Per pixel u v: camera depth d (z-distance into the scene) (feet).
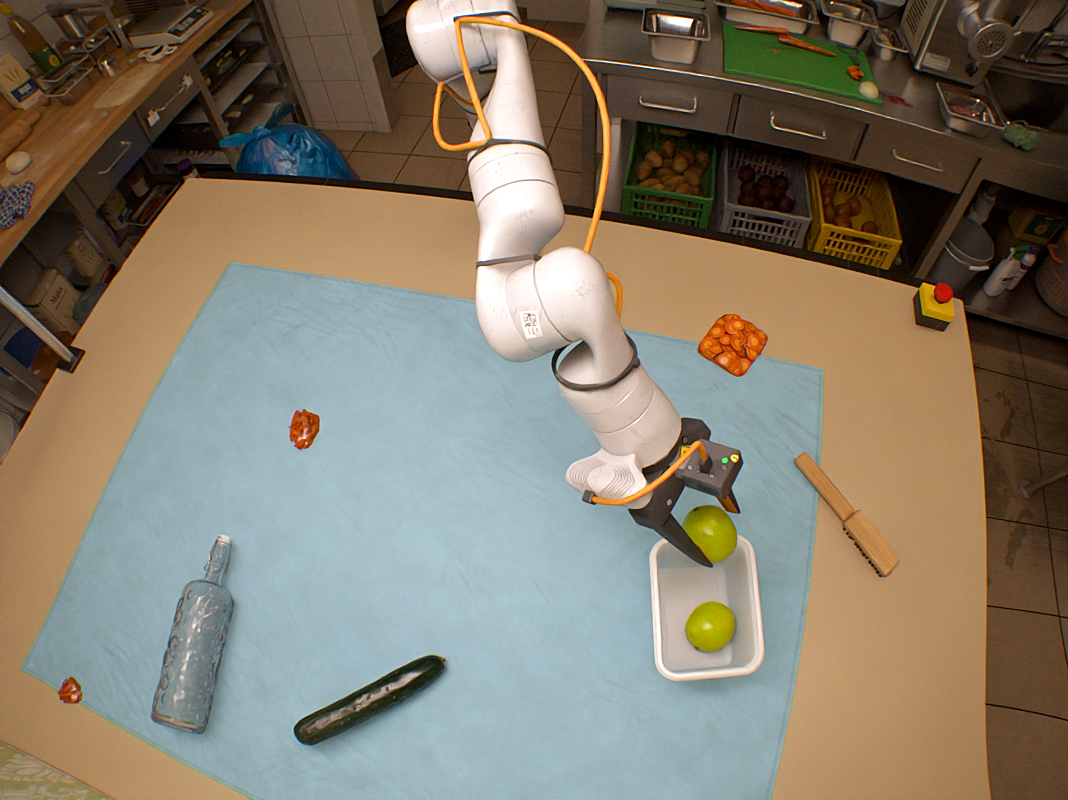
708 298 3.598
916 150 4.532
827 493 2.860
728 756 2.320
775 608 2.654
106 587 2.834
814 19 4.863
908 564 2.686
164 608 2.778
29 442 3.354
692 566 2.796
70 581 2.849
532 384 3.359
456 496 3.051
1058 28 4.870
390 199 4.210
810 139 4.871
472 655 2.644
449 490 3.070
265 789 2.310
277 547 2.948
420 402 3.341
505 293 1.466
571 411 3.260
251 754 2.398
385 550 2.922
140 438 3.321
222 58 7.464
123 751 2.378
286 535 2.980
